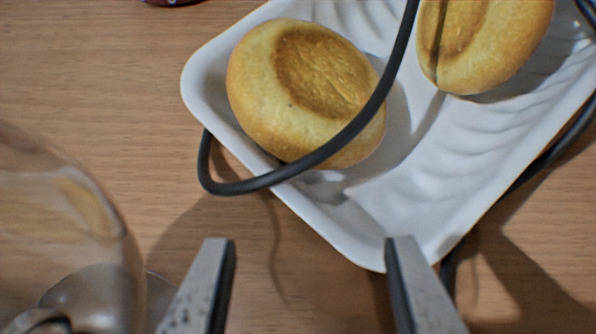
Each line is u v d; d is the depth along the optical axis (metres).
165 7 0.263
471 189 0.169
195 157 0.214
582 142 0.216
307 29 0.191
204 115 0.179
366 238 0.174
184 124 0.223
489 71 0.183
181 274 0.187
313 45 0.189
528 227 0.196
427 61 0.212
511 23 0.169
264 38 0.176
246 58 0.169
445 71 0.201
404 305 0.096
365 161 0.207
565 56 0.227
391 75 0.172
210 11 0.261
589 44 0.221
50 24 0.257
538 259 0.189
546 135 0.173
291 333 0.175
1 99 0.231
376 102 0.167
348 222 0.184
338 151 0.162
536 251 0.190
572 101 0.180
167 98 0.231
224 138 0.174
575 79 0.192
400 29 0.177
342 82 0.186
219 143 0.217
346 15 0.236
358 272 0.186
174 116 0.225
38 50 0.247
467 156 0.198
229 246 0.112
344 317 0.177
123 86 0.235
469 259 0.189
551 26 0.247
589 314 0.178
